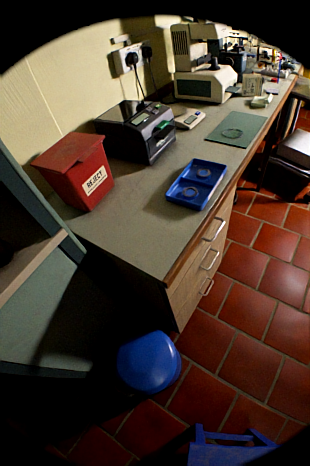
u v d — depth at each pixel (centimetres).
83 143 49.7
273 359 96.1
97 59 62.9
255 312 110.6
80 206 56.6
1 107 44.1
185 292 73.2
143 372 69.5
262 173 145.3
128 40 66.5
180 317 84.6
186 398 93.4
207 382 95.9
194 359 102.8
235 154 62.9
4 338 40.2
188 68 80.2
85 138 51.2
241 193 161.3
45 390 103.5
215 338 106.8
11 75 41.5
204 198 53.7
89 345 72.3
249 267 125.9
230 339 105.3
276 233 136.0
